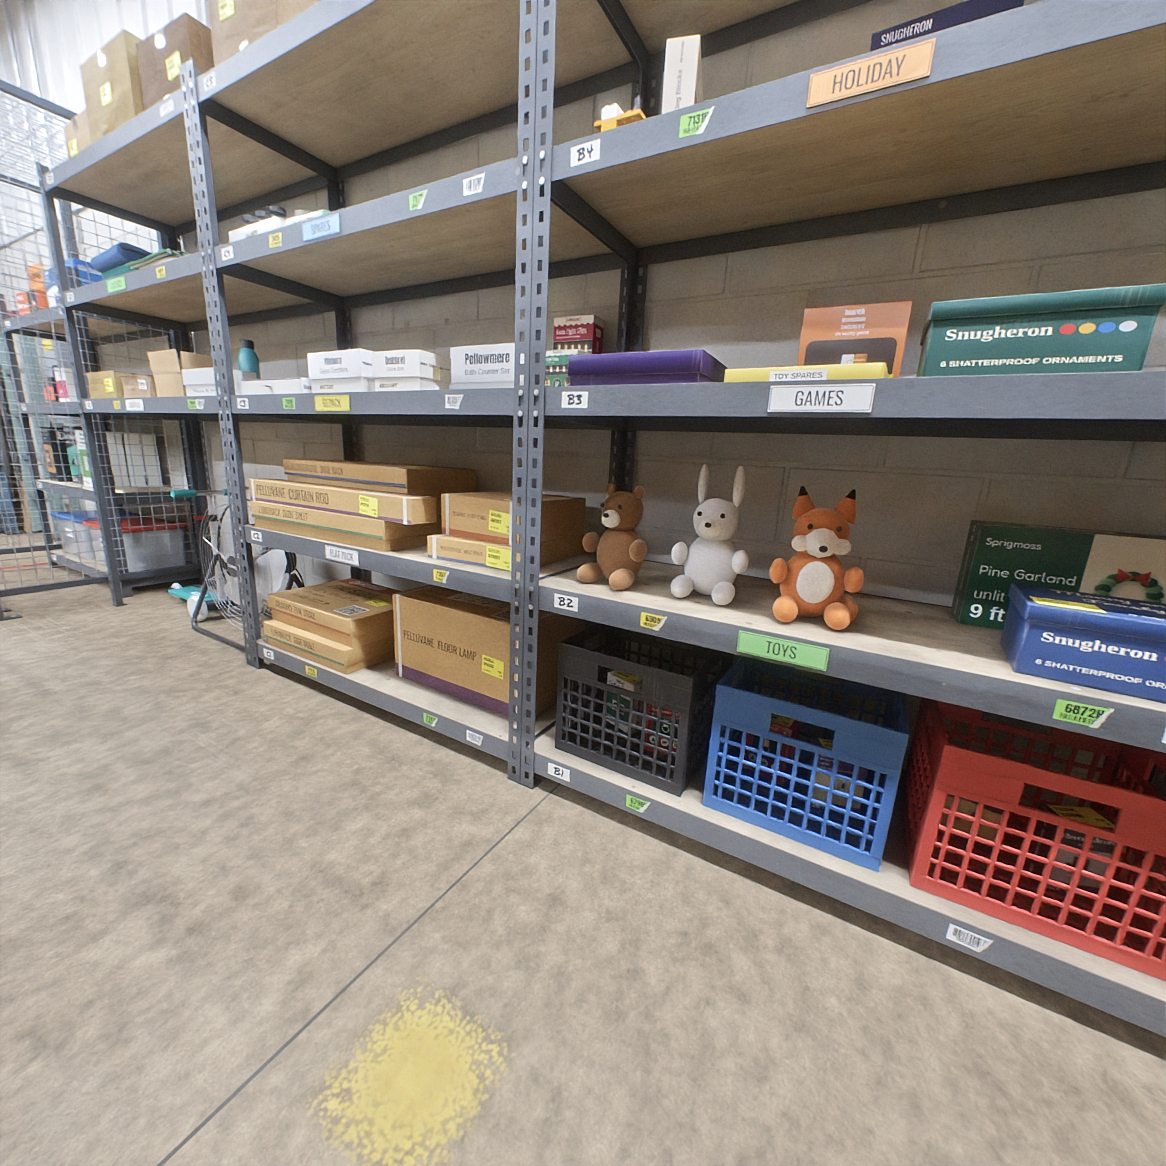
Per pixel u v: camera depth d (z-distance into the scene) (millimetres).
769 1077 691
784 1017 767
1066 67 683
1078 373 646
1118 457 979
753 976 826
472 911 917
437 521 1570
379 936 861
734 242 1222
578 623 1530
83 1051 680
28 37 2785
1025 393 675
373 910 908
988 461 1078
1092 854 763
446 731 1387
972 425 1060
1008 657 822
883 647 856
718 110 795
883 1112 659
